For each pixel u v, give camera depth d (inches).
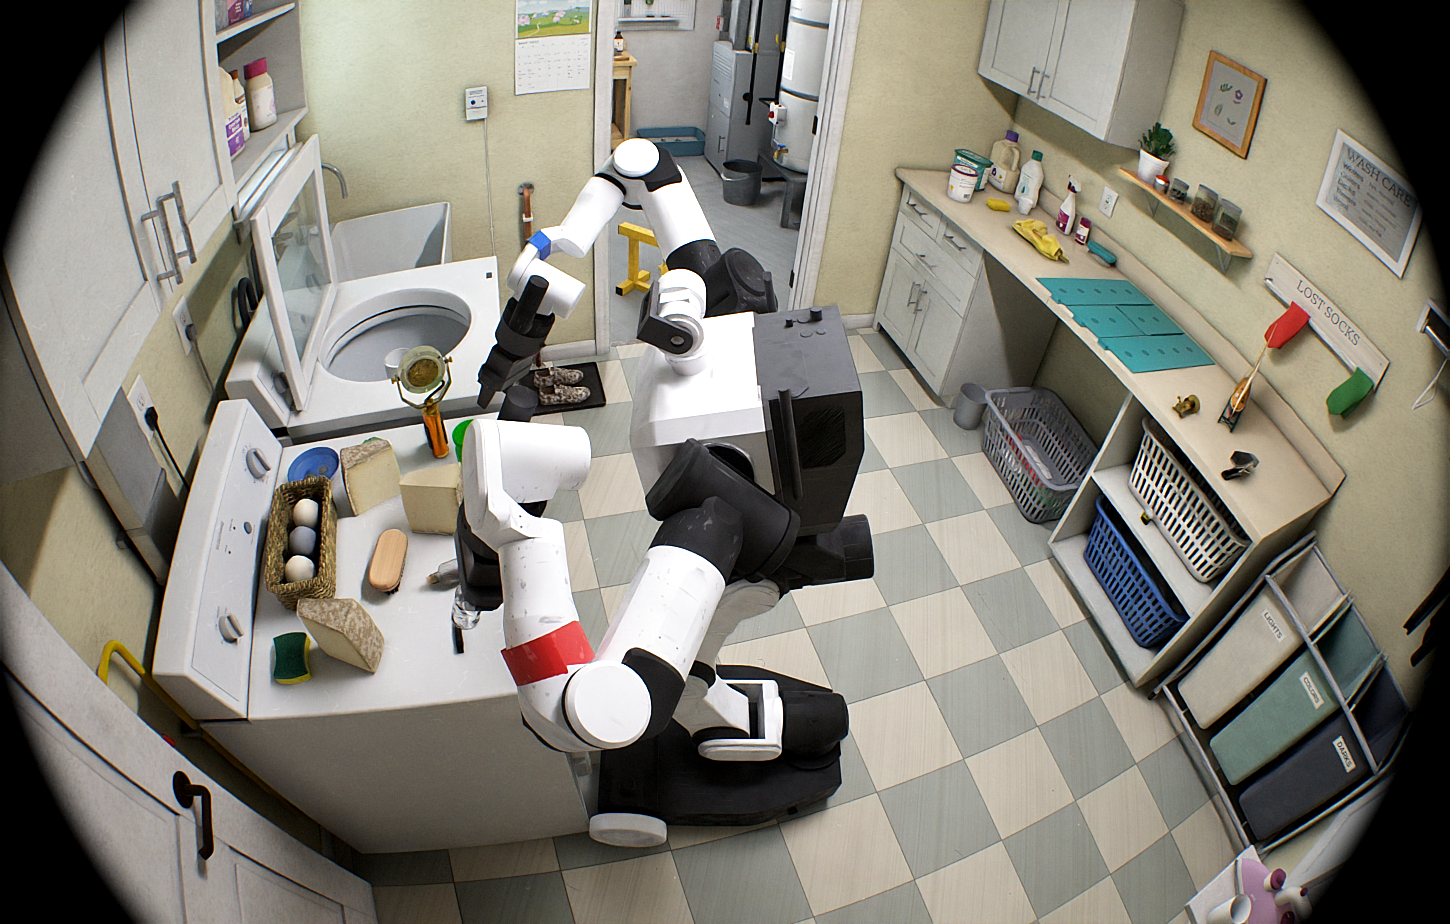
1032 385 125.51
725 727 62.29
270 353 54.11
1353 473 57.26
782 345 35.93
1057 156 104.11
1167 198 77.21
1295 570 65.02
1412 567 46.60
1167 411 68.48
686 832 66.58
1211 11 59.54
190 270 48.09
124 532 33.40
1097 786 70.51
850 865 64.45
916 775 72.73
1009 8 88.81
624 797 61.28
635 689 22.67
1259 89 57.28
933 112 108.07
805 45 141.71
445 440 53.34
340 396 58.11
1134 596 83.69
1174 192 76.32
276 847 38.47
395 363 70.63
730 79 170.31
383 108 81.74
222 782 39.86
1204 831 63.33
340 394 58.31
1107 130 78.86
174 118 25.43
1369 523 54.62
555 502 99.20
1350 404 54.77
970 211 103.31
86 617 27.08
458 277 74.28
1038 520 102.35
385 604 43.28
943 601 91.58
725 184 176.92
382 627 41.93
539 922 56.90
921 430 117.49
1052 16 80.09
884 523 101.33
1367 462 54.64
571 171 99.63
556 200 102.35
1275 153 59.50
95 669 26.67
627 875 62.25
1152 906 56.70
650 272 148.77
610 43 86.07
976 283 103.09
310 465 51.37
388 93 80.40
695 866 63.72
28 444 16.60
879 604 90.69
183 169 27.98
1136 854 62.64
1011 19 89.47
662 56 193.87
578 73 88.25
